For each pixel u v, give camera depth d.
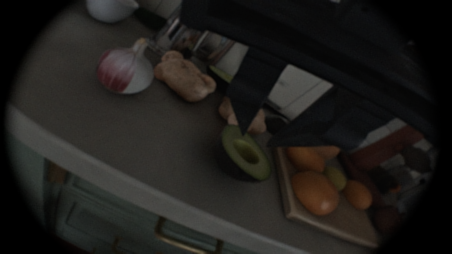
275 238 0.172
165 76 0.253
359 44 0.056
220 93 0.376
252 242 0.171
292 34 0.079
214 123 0.270
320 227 0.213
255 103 0.093
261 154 0.213
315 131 0.100
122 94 0.197
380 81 0.079
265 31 0.075
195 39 0.332
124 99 0.193
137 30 0.369
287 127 0.143
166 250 0.361
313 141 0.114
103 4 0.261
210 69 0.359
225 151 0.172
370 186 0.502
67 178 0.235
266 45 0.075
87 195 0.256
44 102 0.131
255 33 0.072
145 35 0.374
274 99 0.467
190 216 0.153
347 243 0.240
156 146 0.172
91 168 0.131
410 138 0.475
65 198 0.282
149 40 0.339
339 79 0.073
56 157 0.131
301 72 0.417
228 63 0.428
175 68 0.253
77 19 0.255
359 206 0.313
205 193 0.166
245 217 0.171
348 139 0.088
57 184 0.254
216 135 0.249
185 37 0.322
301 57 0.073
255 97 0.091
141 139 0.168
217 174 0.194
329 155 0.385
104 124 0.155
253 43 0.076
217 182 0.185
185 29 0.311
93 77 0.187
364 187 0.329
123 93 0.199
